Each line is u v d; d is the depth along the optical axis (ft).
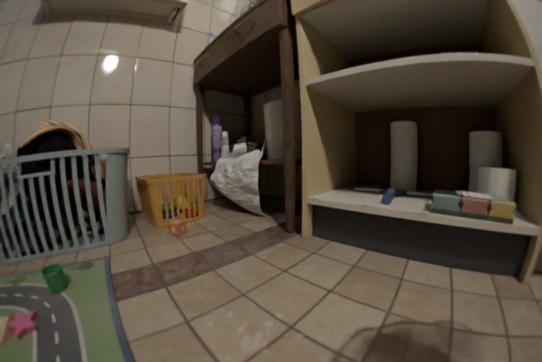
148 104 2.518
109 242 1.374
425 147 1.751
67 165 1.196
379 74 1.137
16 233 0.719
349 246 1.470
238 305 0.849
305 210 1.660
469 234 0.801
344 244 1.517
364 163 2.341
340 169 2.073
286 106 1.664
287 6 1.495
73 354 0.296
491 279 0.605
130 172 2.455
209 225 2.086
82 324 0.469
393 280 0.934
